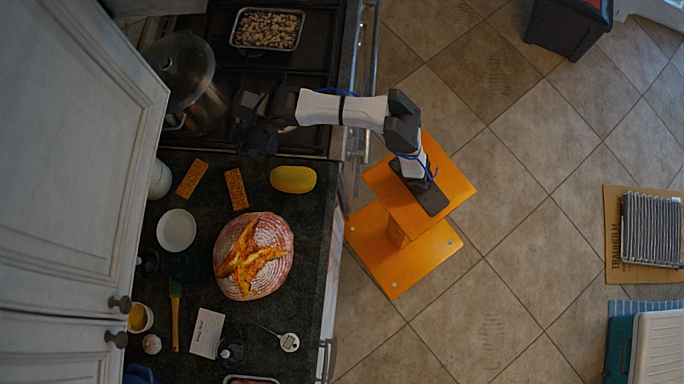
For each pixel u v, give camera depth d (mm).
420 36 2424
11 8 423
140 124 832
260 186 1335
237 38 1382
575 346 1983
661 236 2008
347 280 2155
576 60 2281
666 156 2151
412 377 2026
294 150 1361
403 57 2401
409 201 1337
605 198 2127
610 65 2303
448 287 2109
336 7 1416
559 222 2131
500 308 2064
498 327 2044
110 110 711
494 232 2149
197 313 1264
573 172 2181
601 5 1876
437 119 2304
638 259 1998
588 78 2294
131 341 1259
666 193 2096
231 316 1255
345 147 1339
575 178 2173
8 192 485
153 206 1349
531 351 2002
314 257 1275
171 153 1385
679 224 2007
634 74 2279
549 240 2115
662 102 2225
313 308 1243
